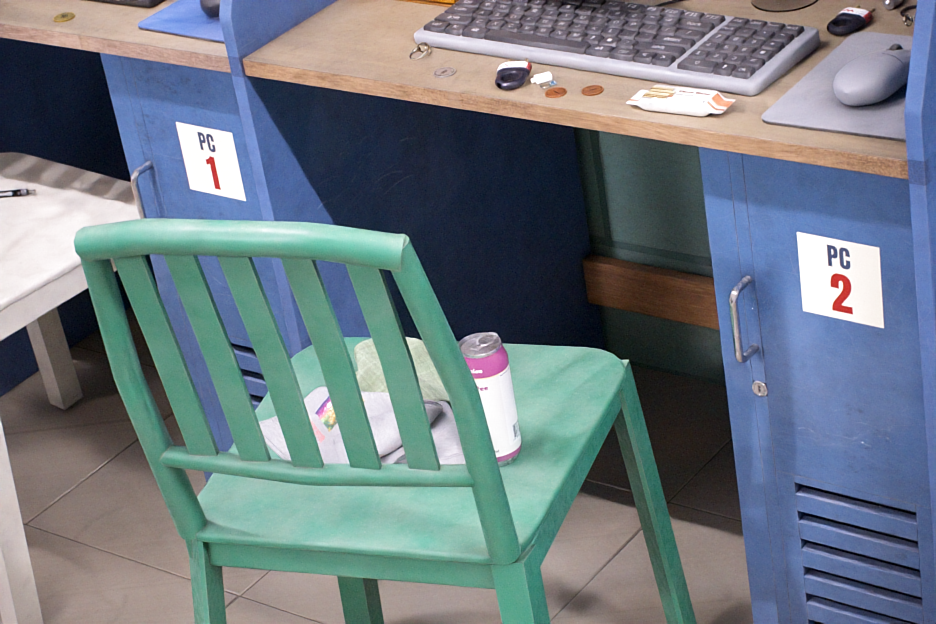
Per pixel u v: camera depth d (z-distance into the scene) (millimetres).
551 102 2362
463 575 2256
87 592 3049
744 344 2394
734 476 3049
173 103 2753
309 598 2959
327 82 2533
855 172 2203
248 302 2070
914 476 2342
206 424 2219
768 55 2327
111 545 3141
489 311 3078
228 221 2016
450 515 2288
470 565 2246
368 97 2792
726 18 2432
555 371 2501
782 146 2202
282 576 3012
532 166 3098
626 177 3167
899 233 2207
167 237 2026
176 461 2259
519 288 3125
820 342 2331
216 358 2146
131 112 2808
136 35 2716
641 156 3133
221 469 2237
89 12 2810
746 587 2834
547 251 3164
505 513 2179
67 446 3389
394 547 2255
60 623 2996
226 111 2703
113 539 3153
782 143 2200
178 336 2968
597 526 2998
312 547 2285
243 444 2211
